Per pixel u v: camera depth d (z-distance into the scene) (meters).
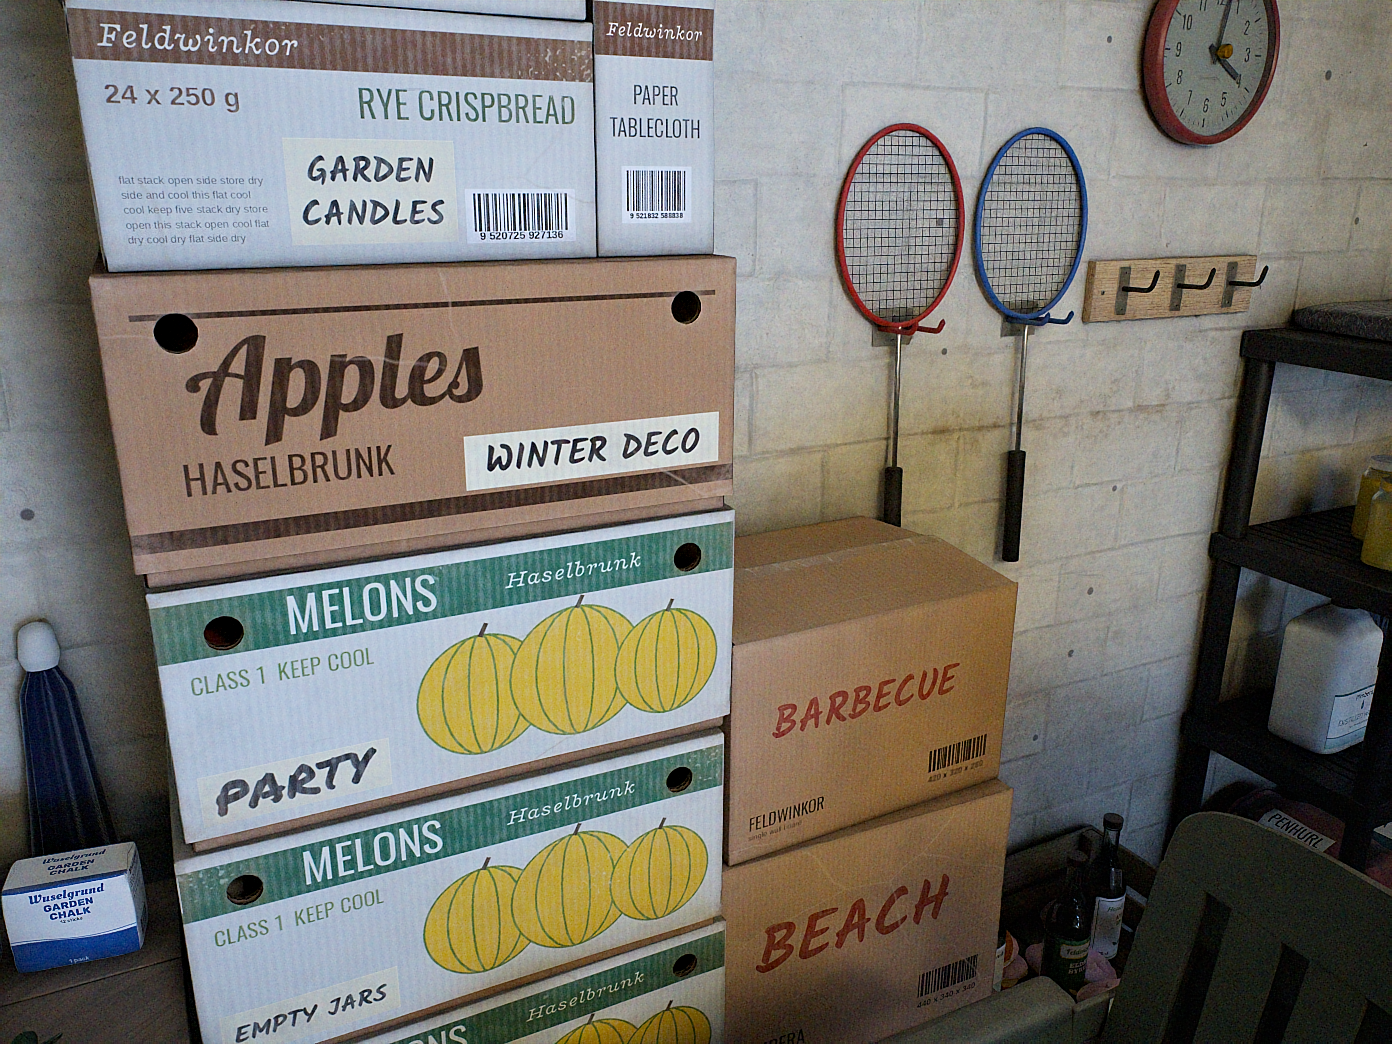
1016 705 1.929
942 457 1.694
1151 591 2.010
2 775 1.207
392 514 0.910
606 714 1.063
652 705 1.084
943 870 1.421
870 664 1.287
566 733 1.049
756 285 1.464
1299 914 0.861
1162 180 1.743
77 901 1.030
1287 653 2.013
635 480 1.003
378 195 0.858
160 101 0.774
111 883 1.036
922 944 1.444
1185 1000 0.966
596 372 0.956
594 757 1.078
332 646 0.918
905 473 1.670
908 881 1.399
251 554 0.867
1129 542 1.945
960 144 1.550
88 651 1.212
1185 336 1.865
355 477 0.888
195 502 0.839
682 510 1.042
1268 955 0.878
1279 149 1.843
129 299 0.781
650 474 1.009
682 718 1.105
